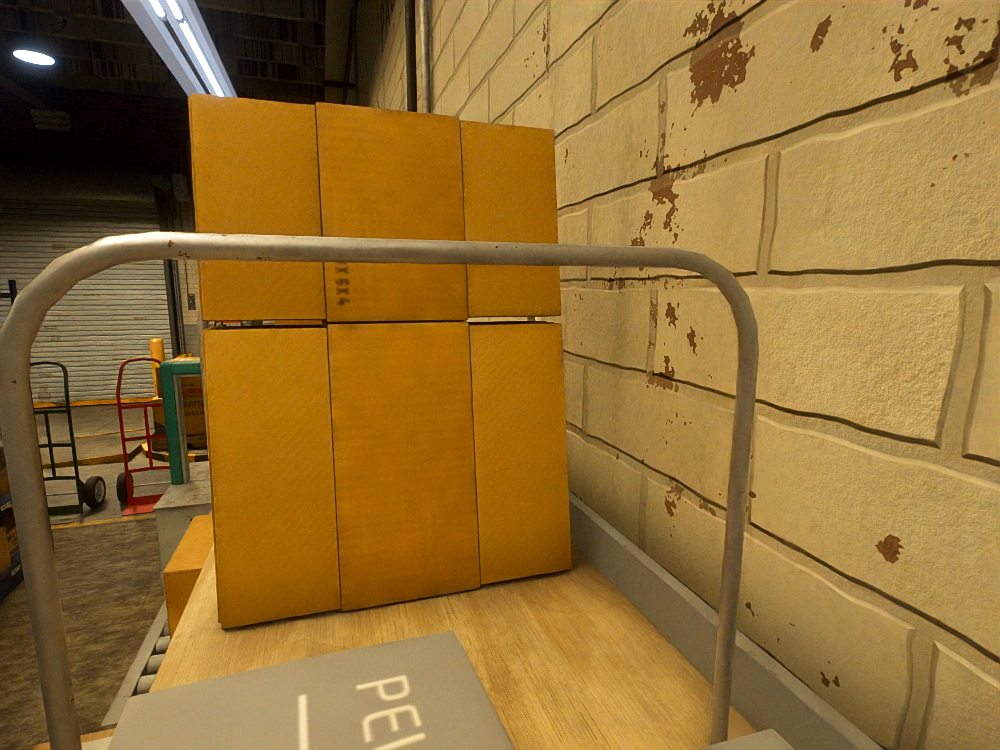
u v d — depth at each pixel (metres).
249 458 0.359
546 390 0.424
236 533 0.357
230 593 0.356
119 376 4.263
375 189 0.382
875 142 0.239
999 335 0.198
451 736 0.130
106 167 7.443
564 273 0.552
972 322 0.206
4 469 3.261
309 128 0.368
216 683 0.146
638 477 0.437
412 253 0.179
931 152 0.217
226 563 0.355
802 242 0.278
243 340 0.357
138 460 5.554
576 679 0.316
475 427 0.406
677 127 0.369
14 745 2.089
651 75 0.394
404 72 1.447
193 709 0.137
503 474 0.414
